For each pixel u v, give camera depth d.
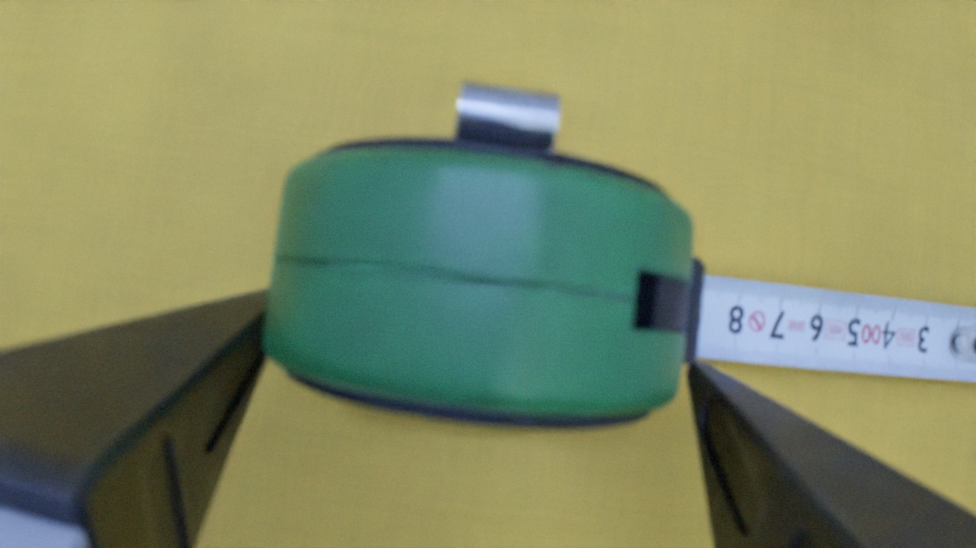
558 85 0.140
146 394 0.060
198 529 0.073
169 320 0.080
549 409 0.064
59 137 0.132
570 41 0.141
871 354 0.131
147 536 0.057
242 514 0.129
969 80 0.148
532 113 0.072
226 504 0.129
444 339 0.062
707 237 0.140
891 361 0.130
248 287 0.132
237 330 0.082
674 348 0.075
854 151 0.144
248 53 0.136
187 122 0.134
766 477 0.075
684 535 0.135
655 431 0.136
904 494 0.068
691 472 0.136
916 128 0.146
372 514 0.131
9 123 0.131
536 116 0.072
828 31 0.146
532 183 0.063
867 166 0.144
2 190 0.130
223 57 0.135
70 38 0.133
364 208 0.066
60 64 0.133
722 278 0.128
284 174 0.135
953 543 0.058
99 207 0.131
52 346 0.064
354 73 0.137
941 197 0.145
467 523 0.132
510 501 0.133
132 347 0.069
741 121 0.142
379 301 0.064
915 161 0.145
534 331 0.063
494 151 0.067
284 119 0.135
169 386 0.062
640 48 0.142
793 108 0.143
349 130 0.136
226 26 0.136
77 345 0.066
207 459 0.073
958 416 0.141
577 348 0.064
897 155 0.145
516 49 0.140
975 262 0.144
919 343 0.132
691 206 0.140
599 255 0.065
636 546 0.134
